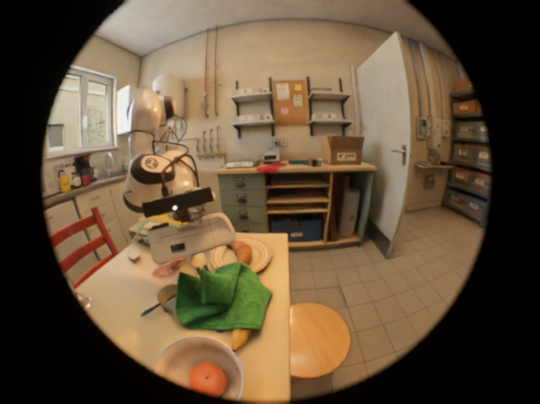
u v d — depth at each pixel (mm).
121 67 1363
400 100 882
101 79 1139
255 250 483
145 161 269
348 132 1729
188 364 120
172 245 273
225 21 1415
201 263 417
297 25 1451
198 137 1928
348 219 1399
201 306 256
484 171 1031
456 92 1181
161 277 332
